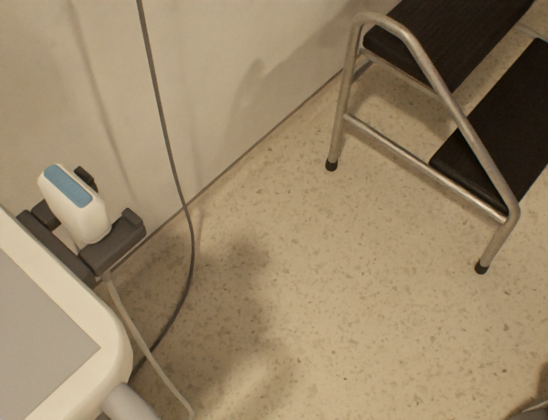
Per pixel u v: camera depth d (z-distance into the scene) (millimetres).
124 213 534
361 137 1695
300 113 1696
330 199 1601
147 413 472
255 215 1572
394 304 1471
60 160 1070
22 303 488
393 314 1460
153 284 1476
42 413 450
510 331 1448
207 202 1577
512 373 1400
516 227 1579
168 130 1269
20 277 498
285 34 1391
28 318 482
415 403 1363
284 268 1506
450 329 1446
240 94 1401
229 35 1230
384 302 1473
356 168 1648
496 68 1831
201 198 1553
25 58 878
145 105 1161
